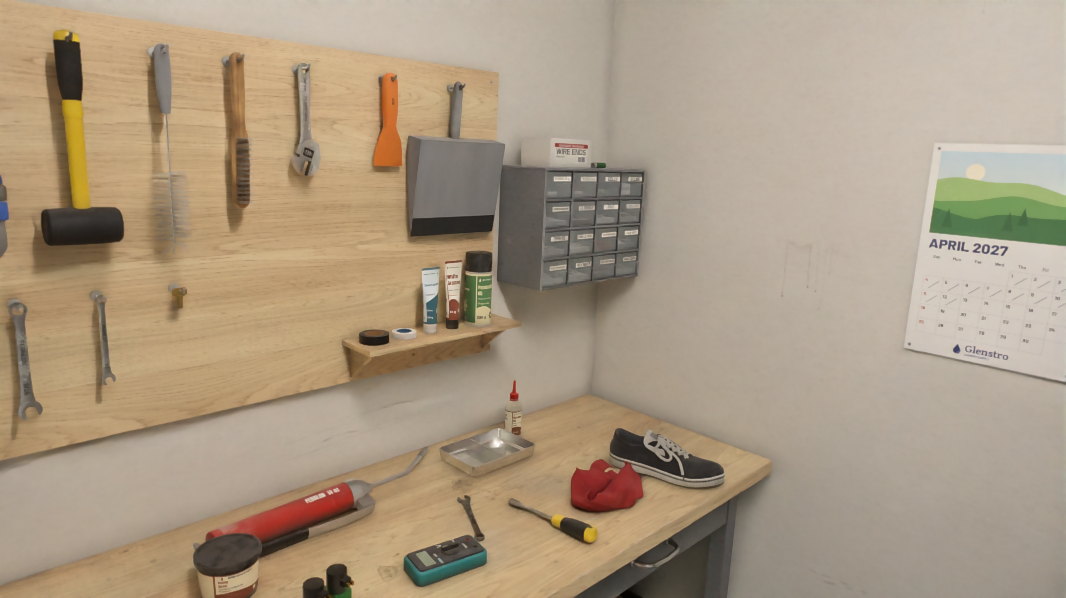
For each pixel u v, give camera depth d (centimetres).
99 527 122.7
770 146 167.4
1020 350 135.1
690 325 189.0
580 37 187.6
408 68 149.2
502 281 178.9
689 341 189.8
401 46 149.3
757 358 175.8
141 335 120.5
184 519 133.2
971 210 138.5
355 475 156.0
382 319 155.3
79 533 120.6
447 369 173.9
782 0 161.5
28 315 108.4
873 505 159.0
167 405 125.5
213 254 126.8
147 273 119.5
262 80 127.8
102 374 114.1
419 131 153.8
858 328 157.2
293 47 130.8
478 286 162.6
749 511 182.2
